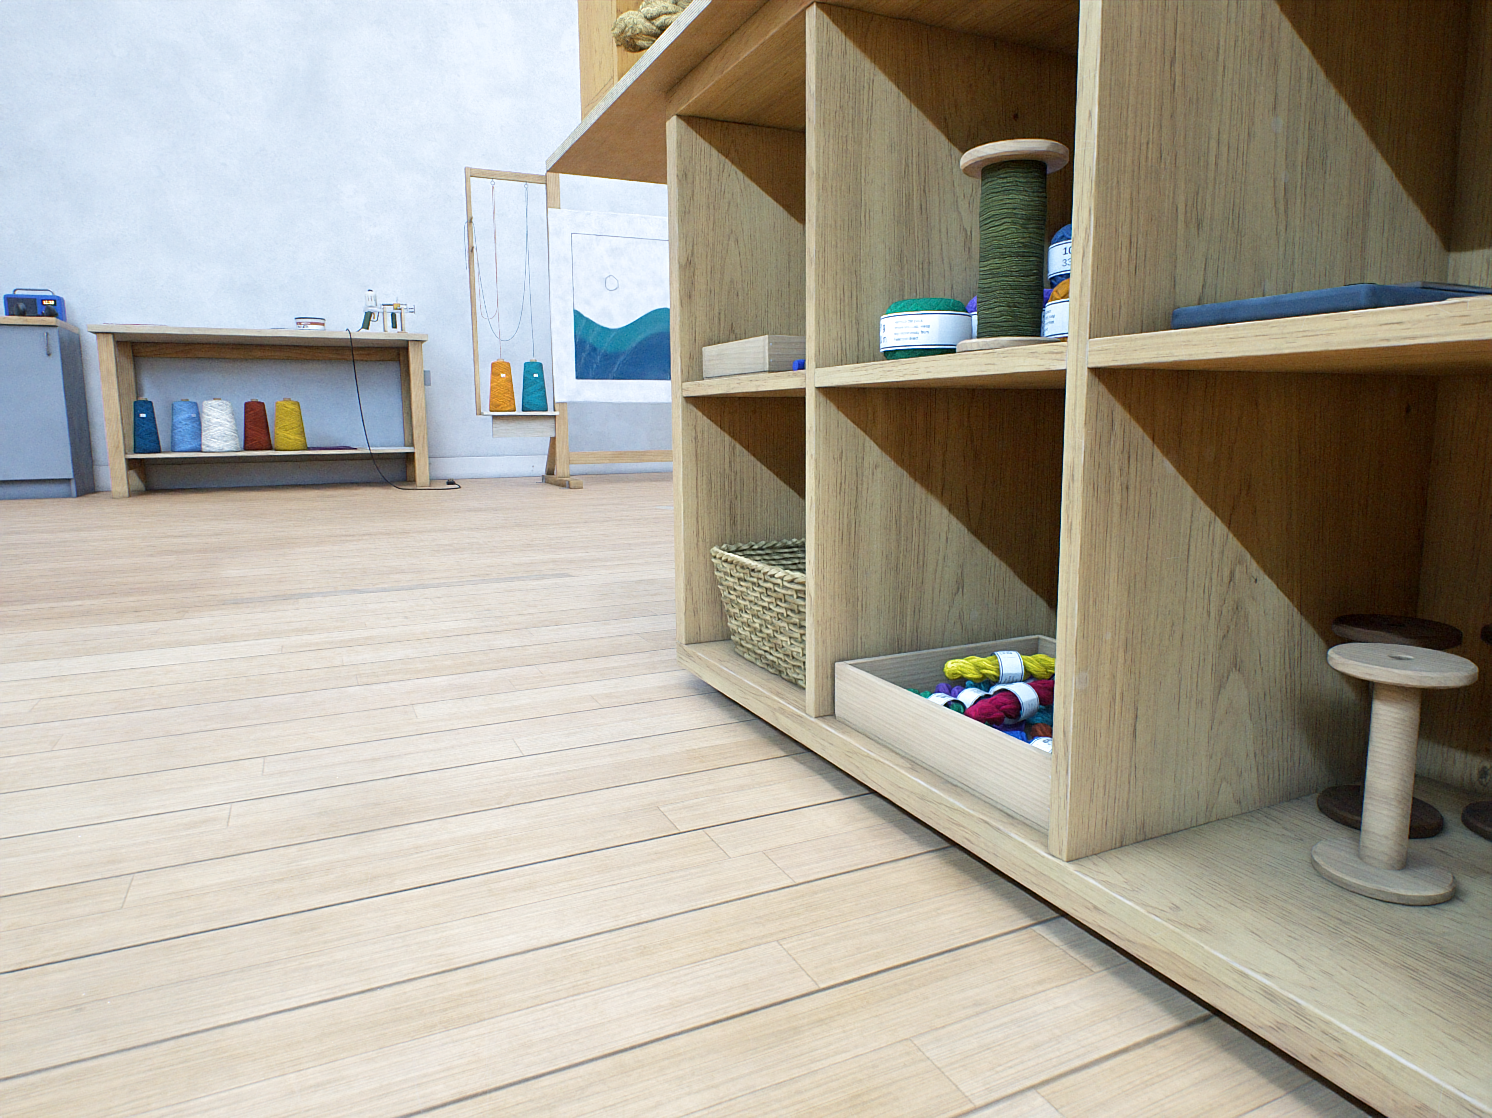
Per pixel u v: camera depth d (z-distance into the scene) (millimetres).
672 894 722
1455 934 547
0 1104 502
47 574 2304
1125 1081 513
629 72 1166
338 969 626
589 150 1449
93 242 5077
